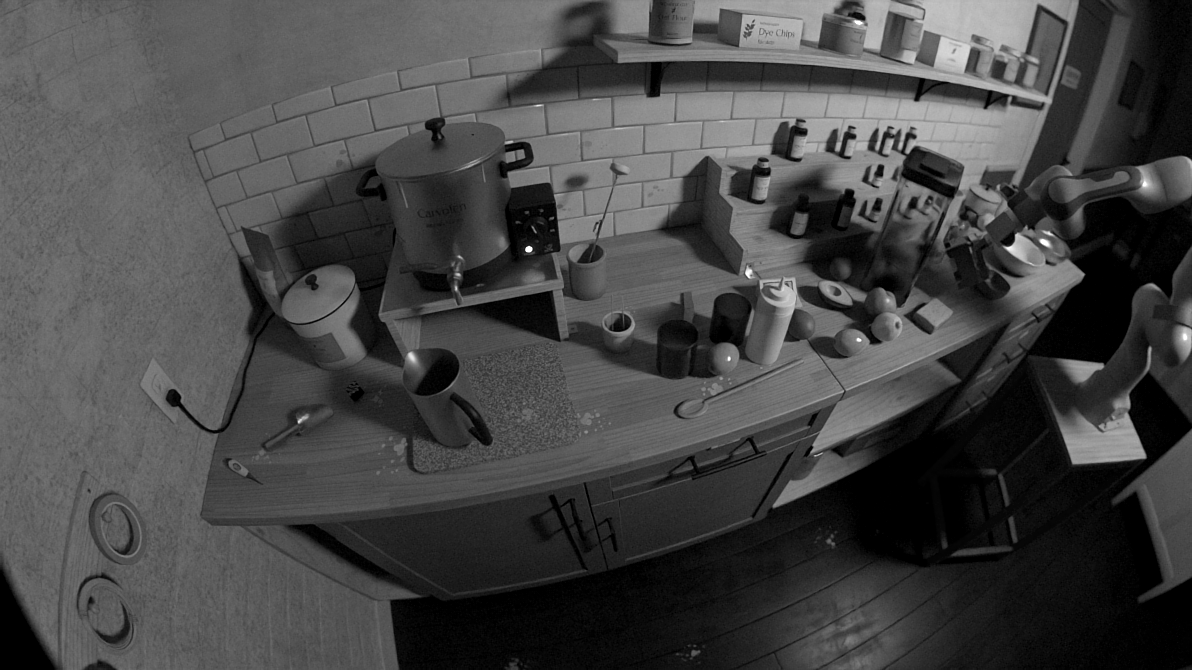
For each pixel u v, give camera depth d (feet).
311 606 2.153
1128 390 2.348
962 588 3.745
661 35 2.378
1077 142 6.352
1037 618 3.159
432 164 1.958
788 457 3.326
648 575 4.136
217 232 2.282
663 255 3.696
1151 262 8.370
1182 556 2.299
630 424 2.438
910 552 4.232
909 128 4.071
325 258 2.941
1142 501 3.492
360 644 2.522
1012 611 3.341
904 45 2.903
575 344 2.885
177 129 1.717
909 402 4.101
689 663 3.363
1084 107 5.909
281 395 2.253
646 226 3.917
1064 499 4.423
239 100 1.961
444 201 2.024
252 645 1.293
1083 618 2.912
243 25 1.688
